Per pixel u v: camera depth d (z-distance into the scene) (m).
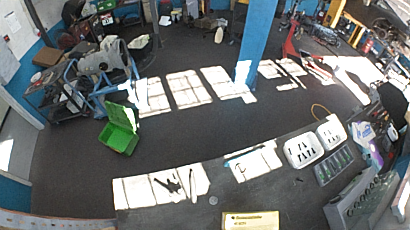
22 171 1.166
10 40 0.883
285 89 2.237
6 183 0.657
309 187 0.572
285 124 1.835
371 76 2.861
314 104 2.041
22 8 0.948
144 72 2.443
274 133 1.757
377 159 0.636
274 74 2.458
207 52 2.810
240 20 2.562
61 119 1.629
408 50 1.211
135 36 3.376
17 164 1.203
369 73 2.954
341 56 3.291
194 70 2.460
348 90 2.332
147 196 0.568
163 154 1.593
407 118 0.444
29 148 1.426
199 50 2.854
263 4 1.253
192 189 0.577
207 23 3.451
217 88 2.209
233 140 1.707
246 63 1.945
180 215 0.526
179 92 2.153
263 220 0.409
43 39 1.664
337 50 3.520
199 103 2.033
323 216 0.470
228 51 2.852
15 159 1.241
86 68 1.288
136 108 1.792
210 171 0.648
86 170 1.397
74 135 1.667
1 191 0.530
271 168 0.649
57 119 1.662
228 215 0.431
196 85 2.242
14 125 1.647
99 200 1.212
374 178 0.428
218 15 4.271
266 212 0.426
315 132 0.752
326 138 0.728
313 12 5.341
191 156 1.588
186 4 3.372
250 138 1.721
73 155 1.489
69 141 1.603
